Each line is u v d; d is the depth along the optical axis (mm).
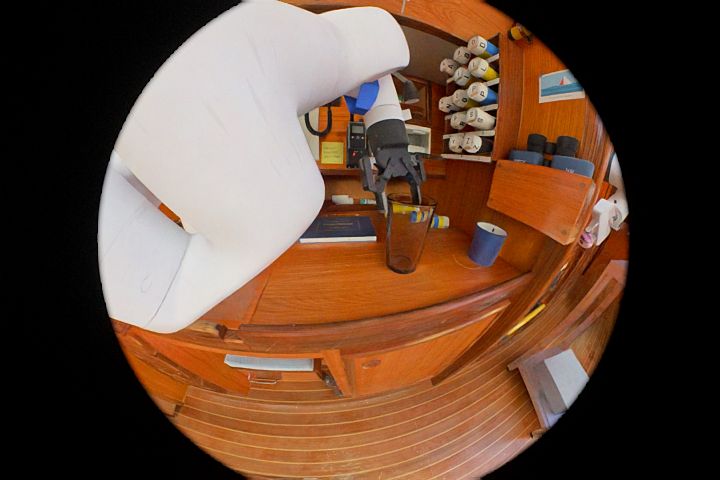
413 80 403
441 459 286
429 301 240
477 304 215
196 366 302
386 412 528
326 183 793
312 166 75
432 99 449
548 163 173
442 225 495
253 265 70
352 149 442
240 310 200
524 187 214
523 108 207
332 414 512
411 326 194
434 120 484
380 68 105
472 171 433
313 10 132
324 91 81
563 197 142
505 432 301
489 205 310
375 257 355
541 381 377
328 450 353
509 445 236
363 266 324
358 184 827
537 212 195
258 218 56
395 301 242
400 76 267
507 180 251
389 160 249
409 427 450
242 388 489
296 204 68
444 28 164
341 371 304
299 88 56
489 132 251
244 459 223
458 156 367
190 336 139
